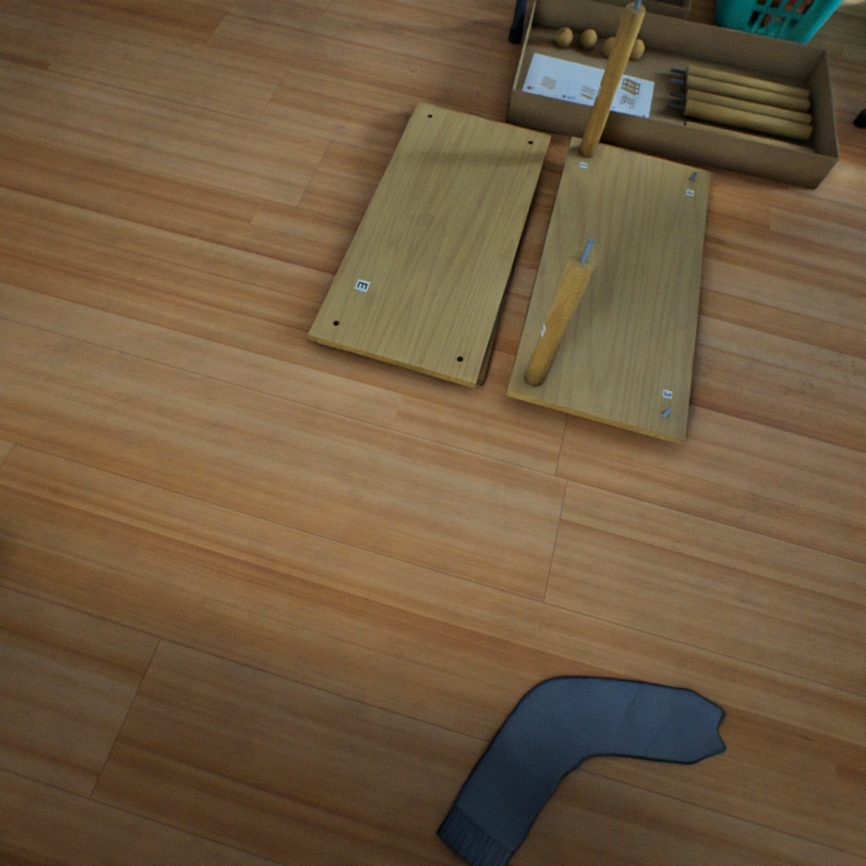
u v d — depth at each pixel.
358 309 1.008
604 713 0.790
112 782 0.728
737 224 1.193
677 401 0.955
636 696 0.800
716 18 1.466
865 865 0.741
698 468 0.959
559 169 1.226
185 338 1.001
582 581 0.870
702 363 1.045
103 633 0.799
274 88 1.277
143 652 0.792
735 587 0.880
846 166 1.288
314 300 1.049
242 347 1.000
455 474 0.928
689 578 0.882
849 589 0.889
